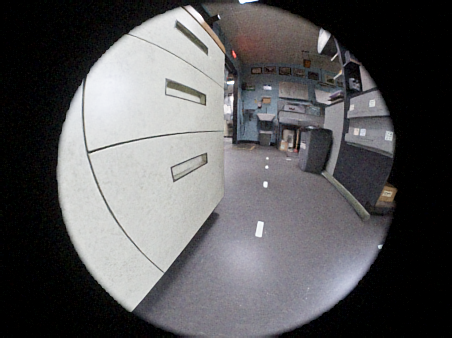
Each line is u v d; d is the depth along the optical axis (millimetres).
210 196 359
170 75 127
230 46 1443
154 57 85
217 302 156
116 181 91
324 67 1378
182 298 153
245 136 3132
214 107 291
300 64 1694
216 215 497
